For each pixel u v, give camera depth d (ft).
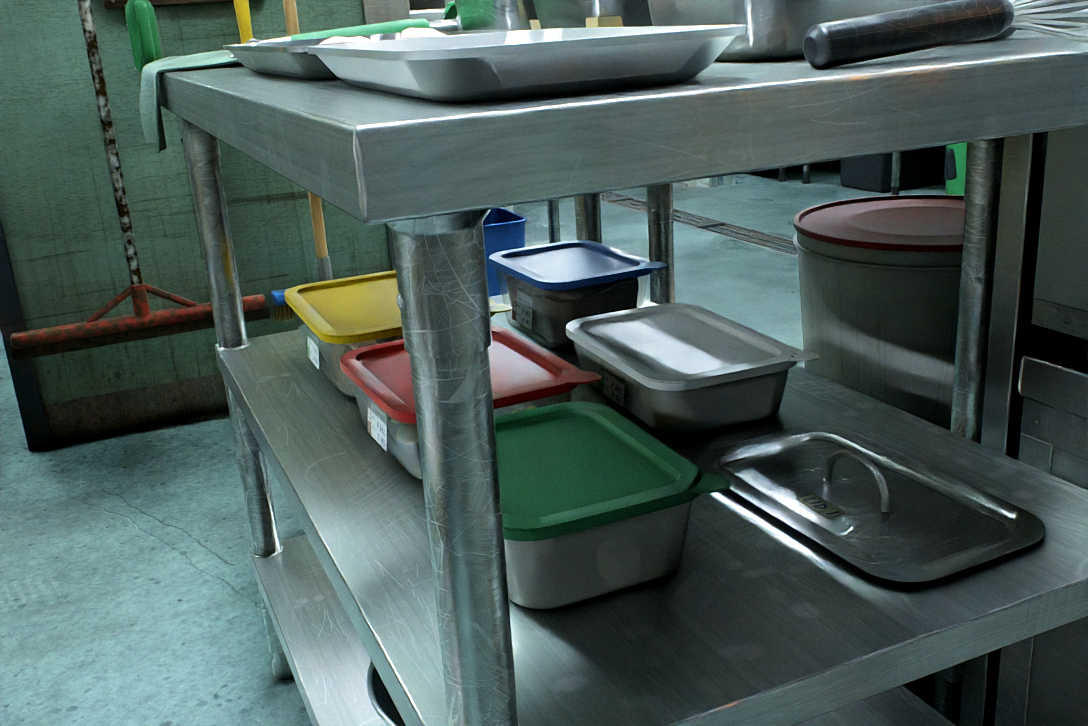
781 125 1.623
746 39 2.081
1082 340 3.249
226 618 5.546
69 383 8.001
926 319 4.422
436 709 2.061
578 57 1.576
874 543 2.560
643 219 14.989
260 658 5.175
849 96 1.660
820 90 1.635
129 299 8.013
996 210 3.259
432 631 2.323
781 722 2.087
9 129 7.386
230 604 5.678
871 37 1.805
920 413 4.589
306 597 4.417
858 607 2.309
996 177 3.221
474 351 1.607
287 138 1.780
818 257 4.676
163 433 8.163
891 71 1.686
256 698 4.869
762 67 1.954
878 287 4.463
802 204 15.308
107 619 5.611
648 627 2.285
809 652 2.162
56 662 5.253
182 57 3.882
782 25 2.058
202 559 6.181
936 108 1.736
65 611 5.716
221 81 2.744
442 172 1.425
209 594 5.792
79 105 7.523
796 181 17.190
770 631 2.242
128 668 5.164
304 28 7.998
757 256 12.451
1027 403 3.132
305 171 1.693
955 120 1.759
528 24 3.146
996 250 3.128
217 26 7.749
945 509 2.703
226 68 3.622
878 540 2.573
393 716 3.337
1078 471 3.017
